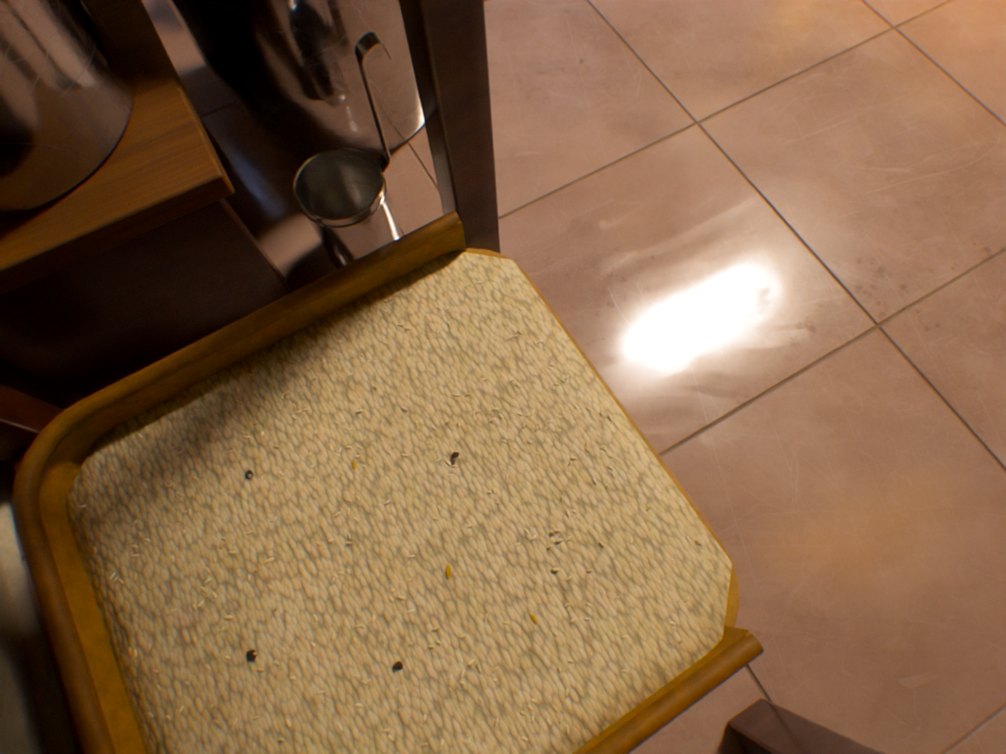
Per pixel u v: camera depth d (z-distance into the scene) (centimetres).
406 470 36.8
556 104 68.2
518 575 34.6
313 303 38.7
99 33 39.0
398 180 64.5
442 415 38.2
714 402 54.8
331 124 58.5
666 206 62.9
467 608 33.8
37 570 31.4
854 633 47.6
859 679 46.4
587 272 60.0
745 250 60.8
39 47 33.5
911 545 50.0
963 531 50.4
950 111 67.2
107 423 37.3
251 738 31.6
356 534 35.4
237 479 36.6
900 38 71.4
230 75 54.2
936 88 68.5
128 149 41.0
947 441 53.3
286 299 37.2
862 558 49.7
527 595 34.1
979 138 65.7
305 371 39.2
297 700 32.2
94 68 37.8
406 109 61.9
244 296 54.5
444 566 34.7
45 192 38.3
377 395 38.6
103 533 35.6
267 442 37.6
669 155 65.3
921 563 49.5
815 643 47.4
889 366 56.0
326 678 32.6
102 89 38.6
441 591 34.3
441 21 29.1
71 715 38.2
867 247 60.8
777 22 72.6
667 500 36.0
